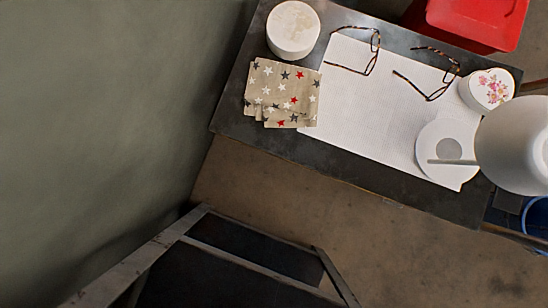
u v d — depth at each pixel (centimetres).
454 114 80.9
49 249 42.9
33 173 34.3
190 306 74.8
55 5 29.0
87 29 34.3
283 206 128.5
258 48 83.1
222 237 115.4
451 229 127.4
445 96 81.5
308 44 76.0
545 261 125.9
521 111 50.3
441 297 124.1
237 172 130.3
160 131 68.2
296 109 78.6
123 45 42.2
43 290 45.2
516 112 50.9
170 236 75.4
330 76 82.1
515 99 54.3
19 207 34.1
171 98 67.3
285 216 128.0
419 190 78.4
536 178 46.3
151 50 50.5
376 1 140.1
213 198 128.9
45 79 31.1
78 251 51.4
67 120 36.6
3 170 30.1
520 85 86.2
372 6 139.8
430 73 82.3
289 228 127.4
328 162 79.3
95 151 45.2
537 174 45.9
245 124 80.5
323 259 110.1
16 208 33.7
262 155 131.2
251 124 80.5
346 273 125.2
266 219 127.8
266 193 129.2
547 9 139.7
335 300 76.4
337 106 81.1
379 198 129.0
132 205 68.1
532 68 136.2
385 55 82.9
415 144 78.5
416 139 78.8
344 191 129.3
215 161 130.9
